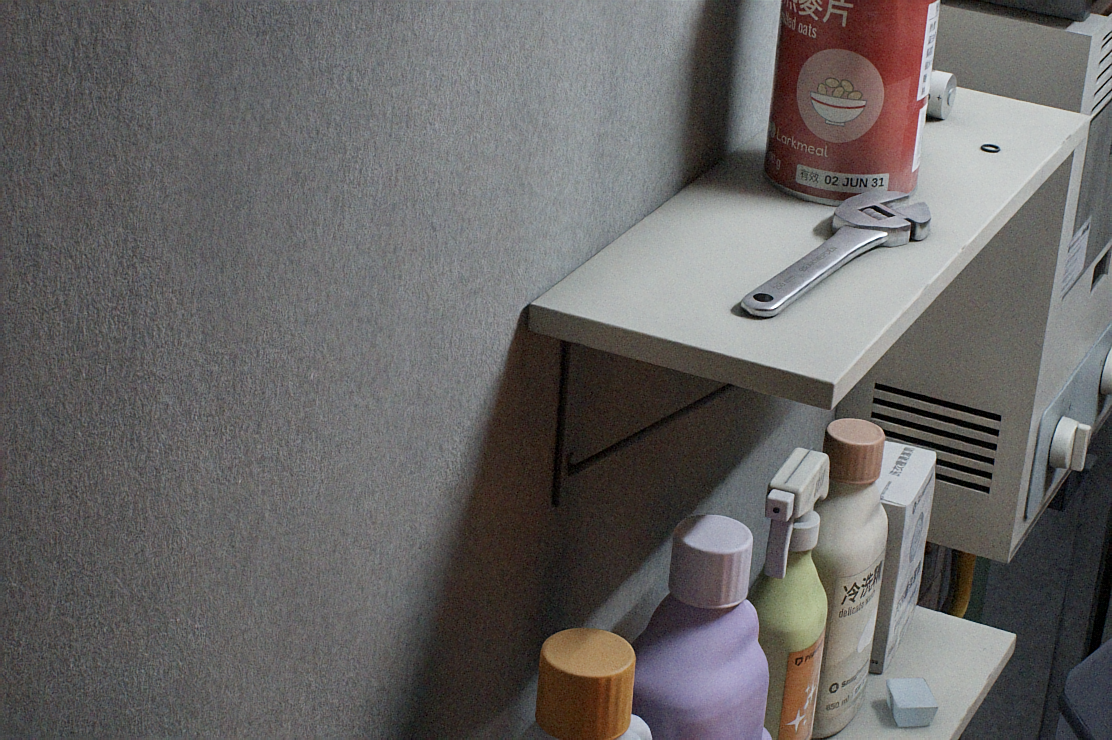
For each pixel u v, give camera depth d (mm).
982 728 3707
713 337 1399
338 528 1280
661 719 1504
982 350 1998
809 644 1692
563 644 1375
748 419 1866
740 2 1630
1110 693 3141
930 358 2021
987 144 1721
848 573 1766
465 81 1287
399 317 1285
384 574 1345
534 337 1453
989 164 1690
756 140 1699
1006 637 1980
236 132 1091
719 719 1514
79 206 994
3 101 930
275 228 1144
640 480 1681
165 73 1027
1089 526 3507
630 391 1621
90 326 1022
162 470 1104
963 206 1613
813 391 1363
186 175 1062
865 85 1562
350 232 1212
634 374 1620
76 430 1032
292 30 1113
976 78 1916
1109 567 3640
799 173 1599
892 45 1553
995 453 2027
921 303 1486
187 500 1131
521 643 1555
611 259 1491
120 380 1054
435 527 1391
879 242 1530
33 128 952
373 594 1338
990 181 1659
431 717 1452
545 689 1364
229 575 1185
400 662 1393
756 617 1595
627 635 1735
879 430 1768
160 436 1095
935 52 1923
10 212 951
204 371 1117
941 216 1594
